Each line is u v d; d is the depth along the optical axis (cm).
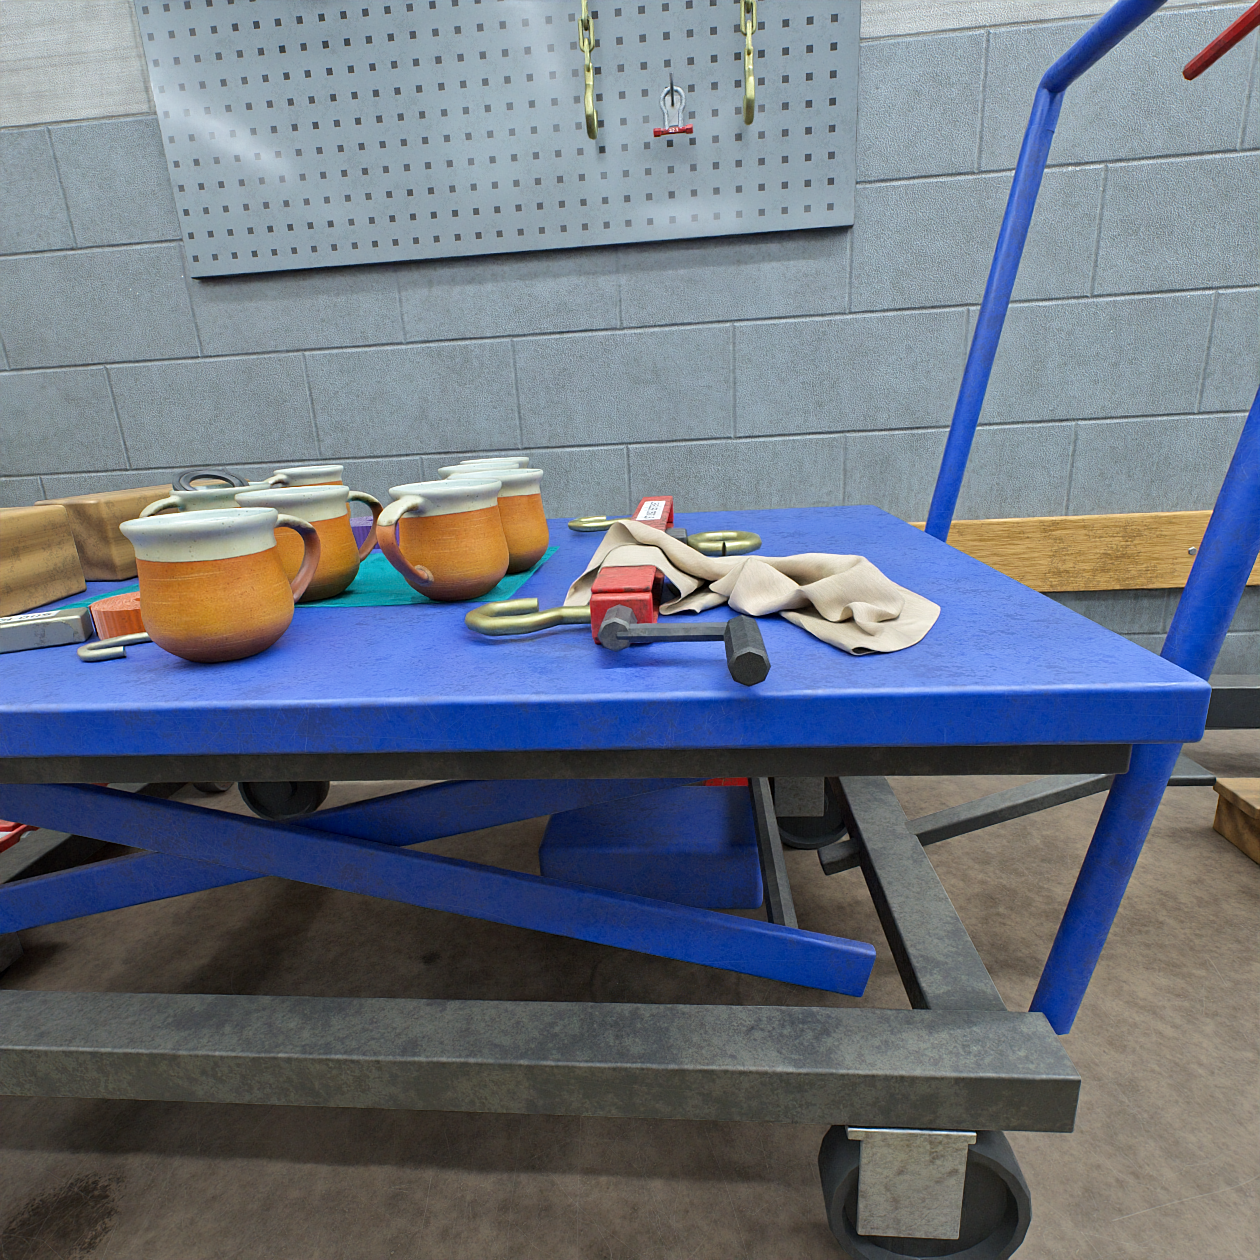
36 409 148.1
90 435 148.7
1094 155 120.6
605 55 120.6
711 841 77.7
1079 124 119.6
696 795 87.2
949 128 121.2
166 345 142.2
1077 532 135.6
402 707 41.5
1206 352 127.6
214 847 59.1
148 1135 73.9
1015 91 119.0
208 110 127.9
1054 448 134.1
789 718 39.7
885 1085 51.3
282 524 53.4
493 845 121.0
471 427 141.8
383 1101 55.7
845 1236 56.8
